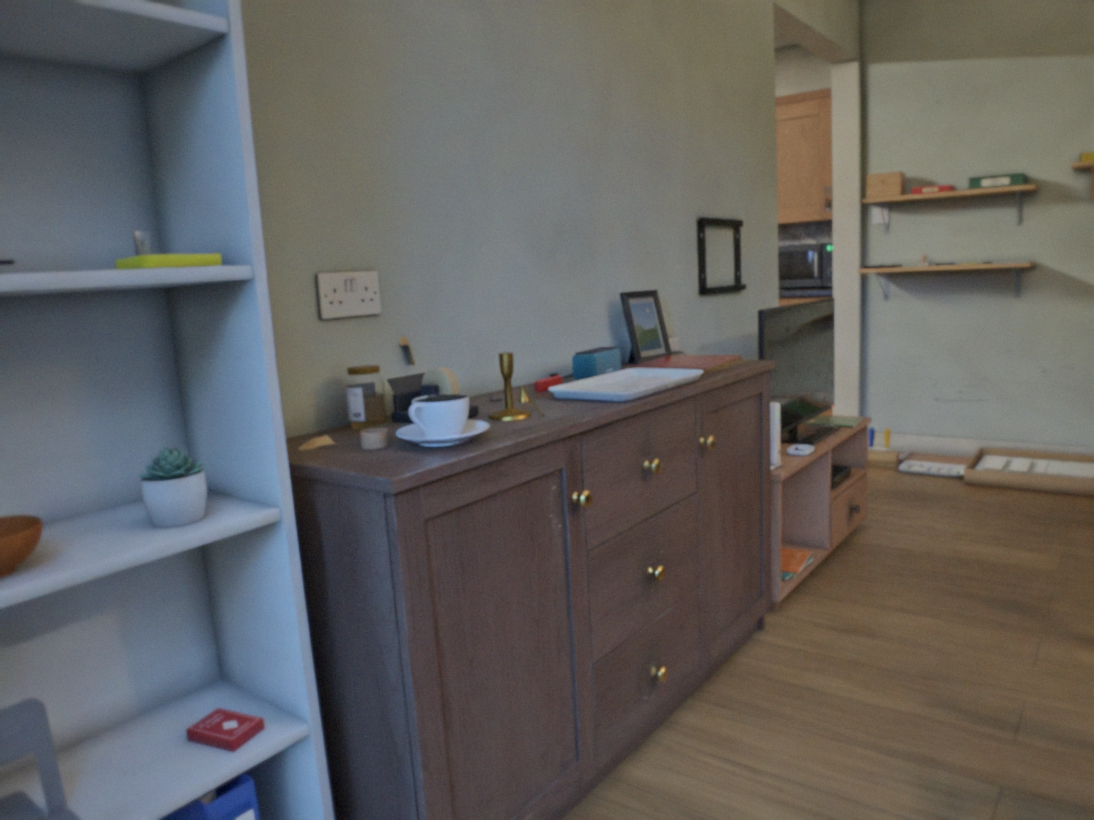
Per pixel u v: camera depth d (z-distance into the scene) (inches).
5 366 40.41
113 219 44.41
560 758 57.74
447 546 46.80
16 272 40.54
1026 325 149.54
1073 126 138.96
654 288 96.45
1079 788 58.77
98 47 39.45
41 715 37.30
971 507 128.93
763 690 77.10
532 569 53.61
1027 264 138.40
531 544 53.35
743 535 82.51
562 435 54.11
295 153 55.08
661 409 66.00
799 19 130.73
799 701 74.64
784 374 102.71
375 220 61.25
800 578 99.29
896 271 162.66
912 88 154.46
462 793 49.17
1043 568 101.75
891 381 167.15
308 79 55.48
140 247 39.93
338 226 58.48
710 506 75.56
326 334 58.25
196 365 46.45
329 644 49.05
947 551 110.28
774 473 90.95
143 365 46.39
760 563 86.90
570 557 56.61
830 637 87.18
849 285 167.21
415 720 45.09
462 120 68.19
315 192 56.65
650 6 92.00
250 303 41.81
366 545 44.86
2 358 40.27
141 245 39.96
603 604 60.57
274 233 54.19
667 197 97.74
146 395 46.65
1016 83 143.26
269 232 53.87
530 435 51.54
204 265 39.92
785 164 186.71
